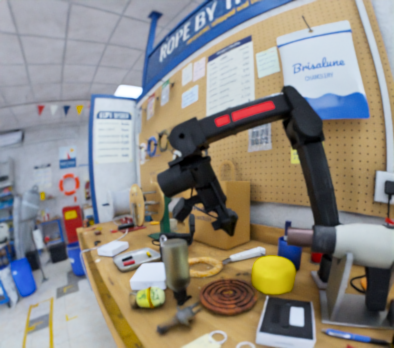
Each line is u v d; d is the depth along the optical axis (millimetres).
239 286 404
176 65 836
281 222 706
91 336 1202
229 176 800
